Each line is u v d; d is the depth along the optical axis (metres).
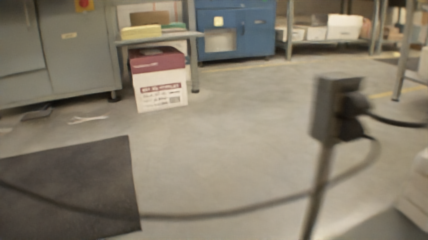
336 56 2.897
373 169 0.837
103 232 0.611
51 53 1.298
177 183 0.820
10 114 1.440
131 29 1.249
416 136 1.036
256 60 2.655
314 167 0.875
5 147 1.032
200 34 1.334
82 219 0.650
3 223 0.595
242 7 2.280
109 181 0.818
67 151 0.999
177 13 2.725
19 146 1.045
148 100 1.383
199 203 0.731
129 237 0.607
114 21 1.490
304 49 3.361
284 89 1.713
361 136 0.321
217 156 0.967
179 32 1.476
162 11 1.749
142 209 0.706
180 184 0.815
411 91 1.658
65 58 1.339
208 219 0.671
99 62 1.421
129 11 2.539
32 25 1.184
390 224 0.377
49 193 0.744
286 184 0.798
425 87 1.756
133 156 0.976
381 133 1.083
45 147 1.040
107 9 1.322
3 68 1.201
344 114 0.330
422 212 0.354
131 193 0.764
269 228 0.632
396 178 0.776
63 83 1.387
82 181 0.813
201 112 1.374
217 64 2.505
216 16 2.218
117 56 1.448
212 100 1.544
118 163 0.920
